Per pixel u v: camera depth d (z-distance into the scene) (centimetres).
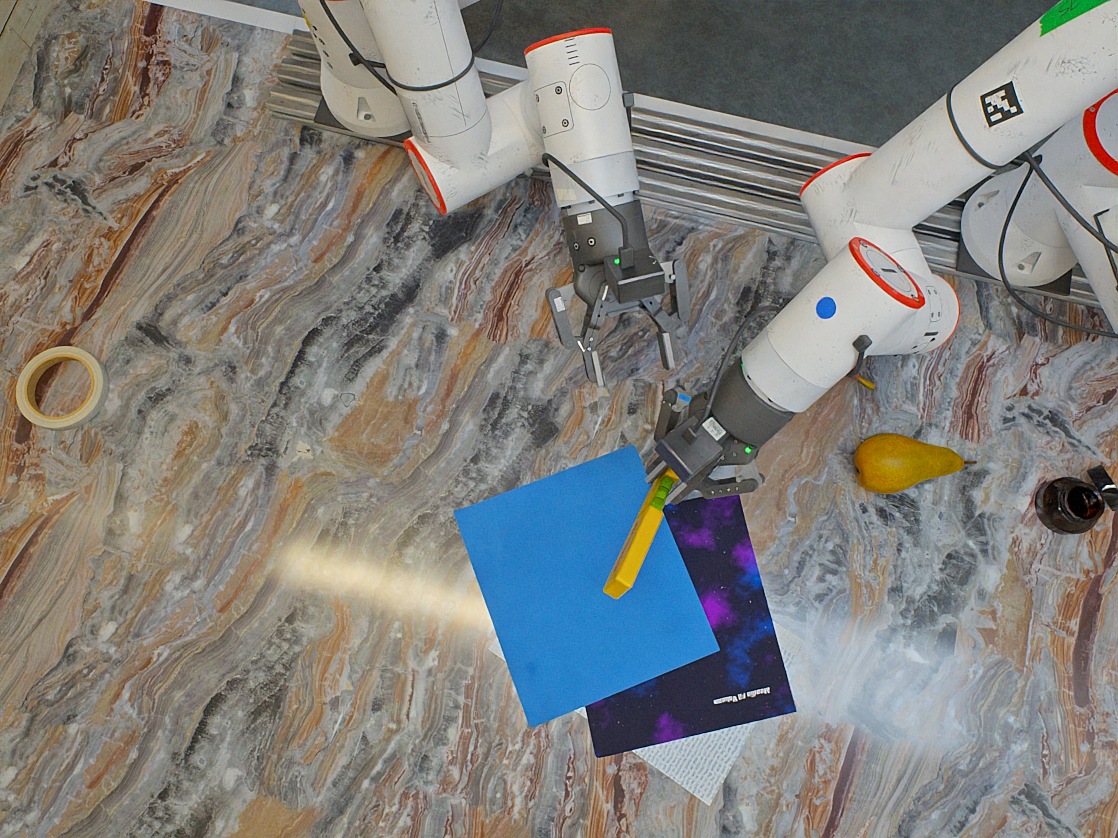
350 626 89.3
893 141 68.0
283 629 89.1
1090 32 53.8
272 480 93.0
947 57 201.1
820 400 96.8
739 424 71.0
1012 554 92.9
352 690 87.7
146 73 105.2
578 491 93.4
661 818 85.4
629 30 200.8
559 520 92.5
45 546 90.6
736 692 88.5
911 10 204.1
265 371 96.0
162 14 107.4
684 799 85.9
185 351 96.4
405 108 70.6
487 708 87.6
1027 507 94.2
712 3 203.3
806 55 200.3
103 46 106.0
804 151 101.3
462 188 76.3
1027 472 95.2
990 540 93.2
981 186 97.9
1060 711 88.9
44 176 101.4
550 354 97.4
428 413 95.3
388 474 93.4
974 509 94.0
